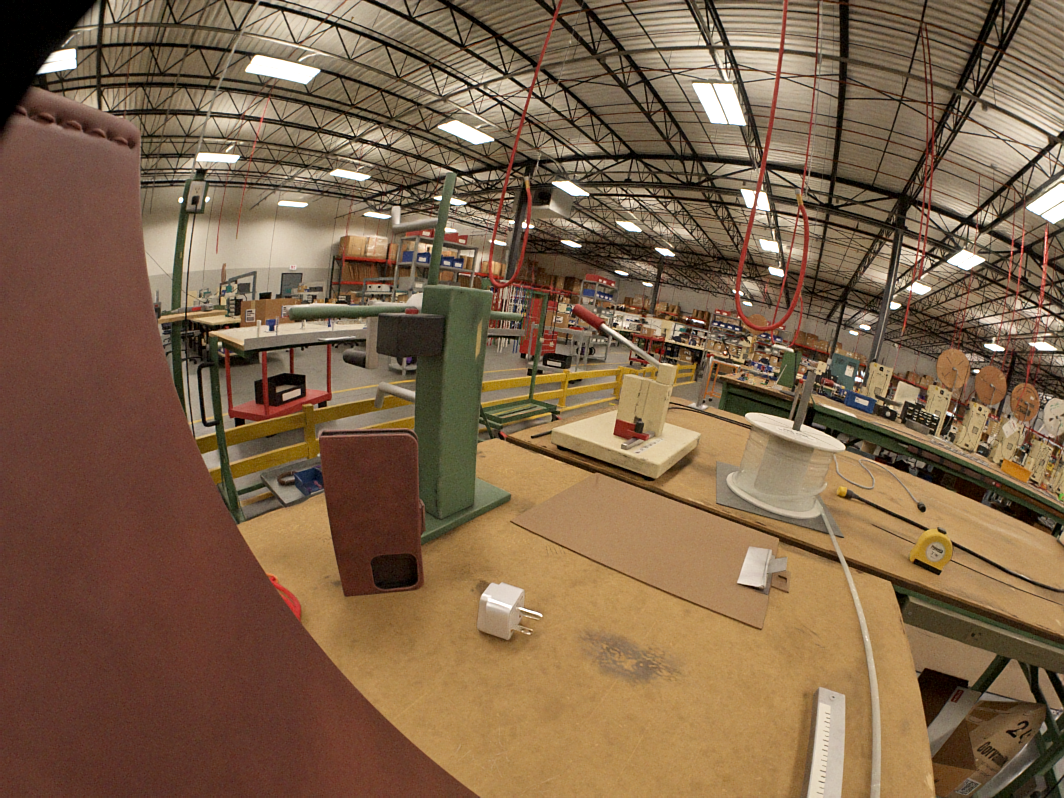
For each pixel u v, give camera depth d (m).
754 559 0.484
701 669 0.311
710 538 0.527
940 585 0.495
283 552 0.321
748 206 8.136
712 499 0.662
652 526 0.531
